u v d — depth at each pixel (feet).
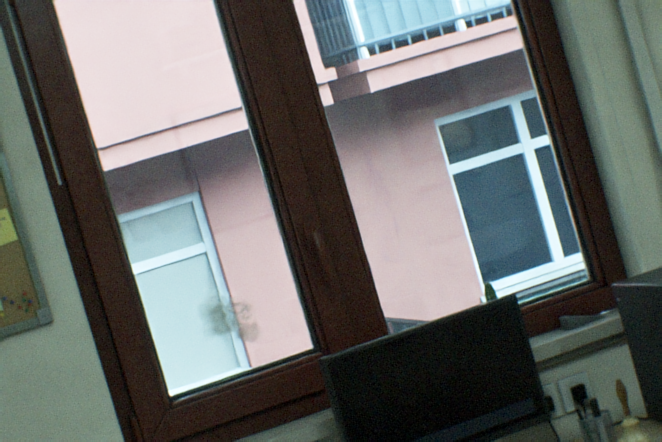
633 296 14.315
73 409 13.756
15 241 13.619
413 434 13.831
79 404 13.770
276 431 14.347
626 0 15.118
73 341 13.768
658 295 13.898
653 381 14.417
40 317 13.641
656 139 15.204
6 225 13.595
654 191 15.244
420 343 13.864
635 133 15.204
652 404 14.556
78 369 13.774
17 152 13.674
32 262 13.637
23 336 13.657
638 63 15.137
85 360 13.792
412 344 13.844
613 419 15.085
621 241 15.406
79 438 13.764
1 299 13.578
